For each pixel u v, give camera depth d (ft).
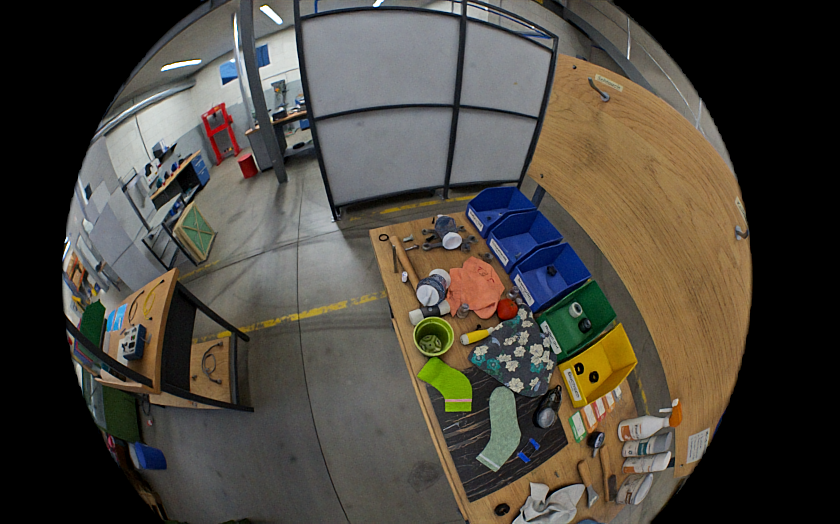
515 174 7.626
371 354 4.499
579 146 1.443
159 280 2.090
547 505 0.778
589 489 0.762
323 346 4.562
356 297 5.301
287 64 9.601
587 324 1.779
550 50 2.918
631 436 0.861
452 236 2.247
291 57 9.178
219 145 12.458
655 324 1.009
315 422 3.572
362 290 5.417
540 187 2.297
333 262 5.928
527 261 2.043
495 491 1.041
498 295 1.961
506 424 1.365
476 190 8.089
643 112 0.532
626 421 1.047
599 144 1.199
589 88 0.922
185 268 5.878
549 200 8.109
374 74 3.625
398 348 4.587
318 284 5.508
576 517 0.590
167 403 2.392
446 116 5.103
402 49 3.160
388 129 5.068
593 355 1.636
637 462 0.603
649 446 0.559
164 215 3.978
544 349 1.695
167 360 1.710
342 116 4.362
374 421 3.677
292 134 13.783
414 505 2.583
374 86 3.911
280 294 5.311
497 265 2.322
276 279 5.591
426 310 1.872
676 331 0.737
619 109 0.764
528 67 3.721
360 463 3.135
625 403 1.249
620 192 1.193
